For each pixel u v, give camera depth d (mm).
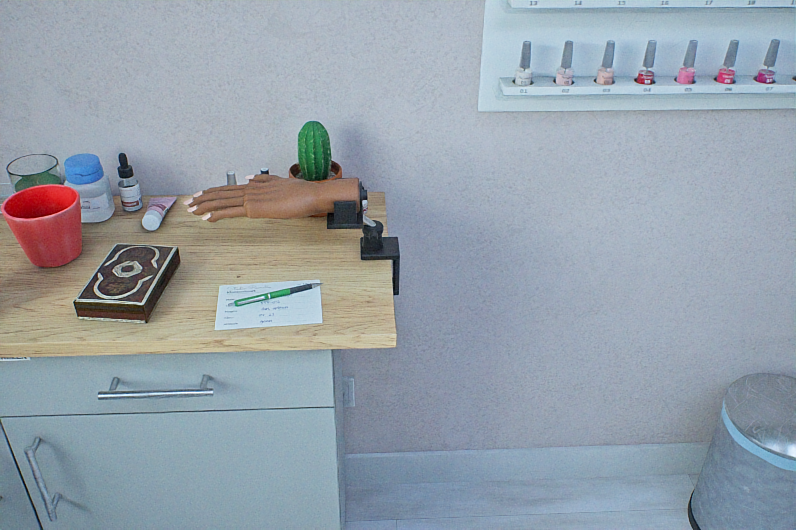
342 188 1142
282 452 1214
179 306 1099
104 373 1103
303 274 1169
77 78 1259
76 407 1137
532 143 1369
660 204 1455
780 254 1536
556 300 1570
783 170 1428
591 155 1389
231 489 1256
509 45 1255
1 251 1212
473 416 1744
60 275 1159
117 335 1043
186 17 1214
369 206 1345
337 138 1343
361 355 1624
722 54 1283
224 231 1270
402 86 1297
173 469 1222
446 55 1271
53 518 1213
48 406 1133
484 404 1725
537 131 1357
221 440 1191
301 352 1101
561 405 1739
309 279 1158
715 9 1240
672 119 1358
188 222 1293
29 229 1118
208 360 1100
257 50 1249
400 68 1279
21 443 1172
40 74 1252
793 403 1550
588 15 1234
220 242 1242
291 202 1130
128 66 1252
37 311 1085
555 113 1339
